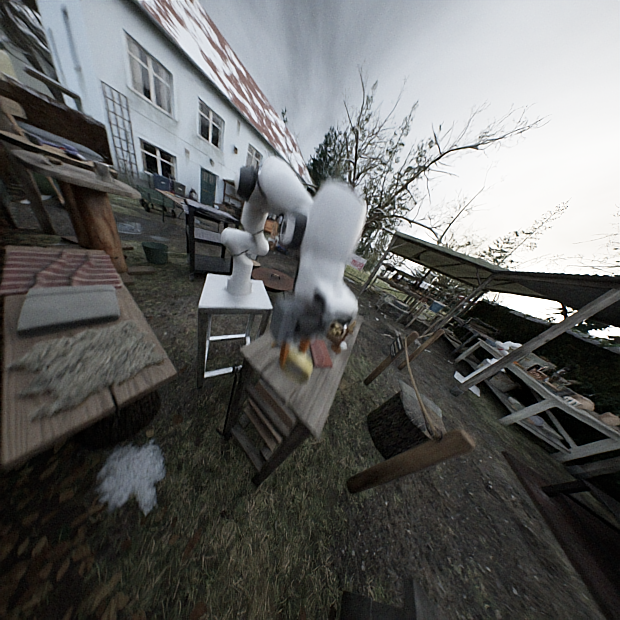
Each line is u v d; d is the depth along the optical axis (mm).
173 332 1267
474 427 1704
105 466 628
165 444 742
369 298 5152
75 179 995
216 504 655
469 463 1296
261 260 4037
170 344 1171
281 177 341
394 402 1098
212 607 492
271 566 587
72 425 452
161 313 1382
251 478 756
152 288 1606
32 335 588
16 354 532
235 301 790
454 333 5223
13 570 436
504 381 2359
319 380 488
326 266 201
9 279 733
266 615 512
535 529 1057
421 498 956
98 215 1260
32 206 1545
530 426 1821
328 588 593
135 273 1678
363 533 745
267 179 353
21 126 2895
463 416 1792
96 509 550
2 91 3508
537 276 1998
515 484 1295
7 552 434
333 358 607
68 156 1290
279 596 546
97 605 438
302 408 391
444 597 678
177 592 491
